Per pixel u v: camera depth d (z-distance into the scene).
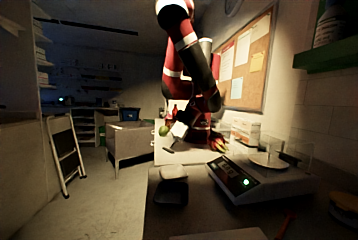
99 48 3.320
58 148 1.503
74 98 3.362
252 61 0.859
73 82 3.353
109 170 2.186
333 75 0.470
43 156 1.403
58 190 1.630
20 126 1.148
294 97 0.607
